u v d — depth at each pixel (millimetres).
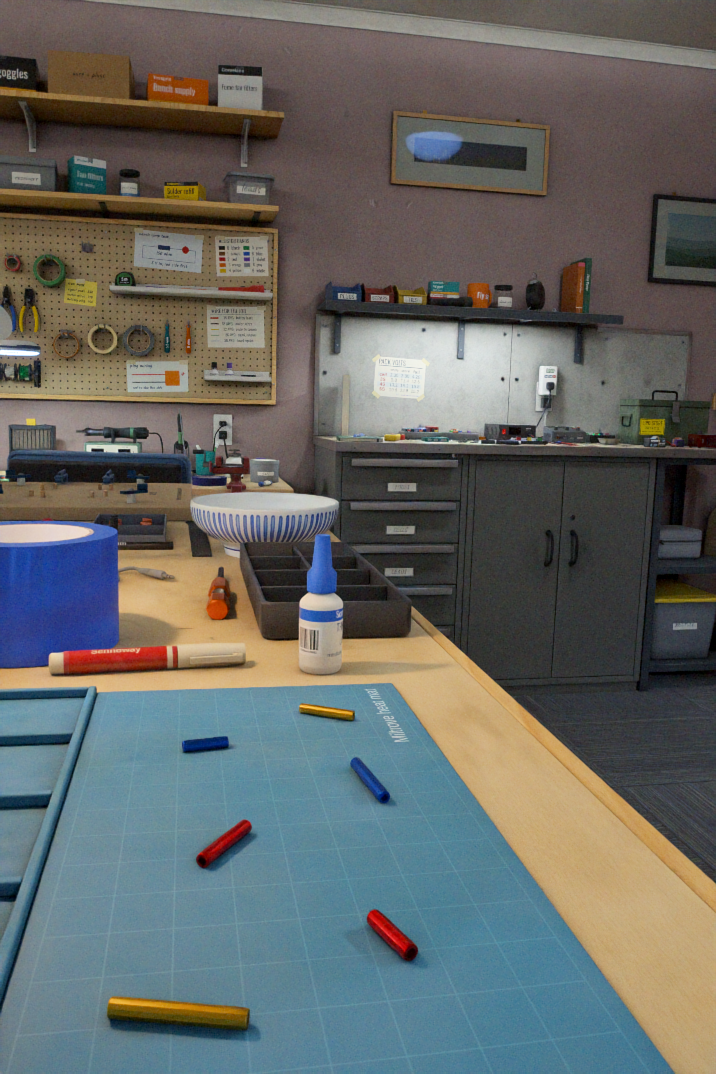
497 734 424
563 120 3359
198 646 516
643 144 3431
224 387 3260
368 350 3351
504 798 354
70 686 478
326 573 505
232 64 3113
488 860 297
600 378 3538
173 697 453
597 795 361
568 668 3155
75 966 235
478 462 2974
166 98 2909
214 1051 205
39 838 296
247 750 386
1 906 265
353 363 3348
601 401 3554
